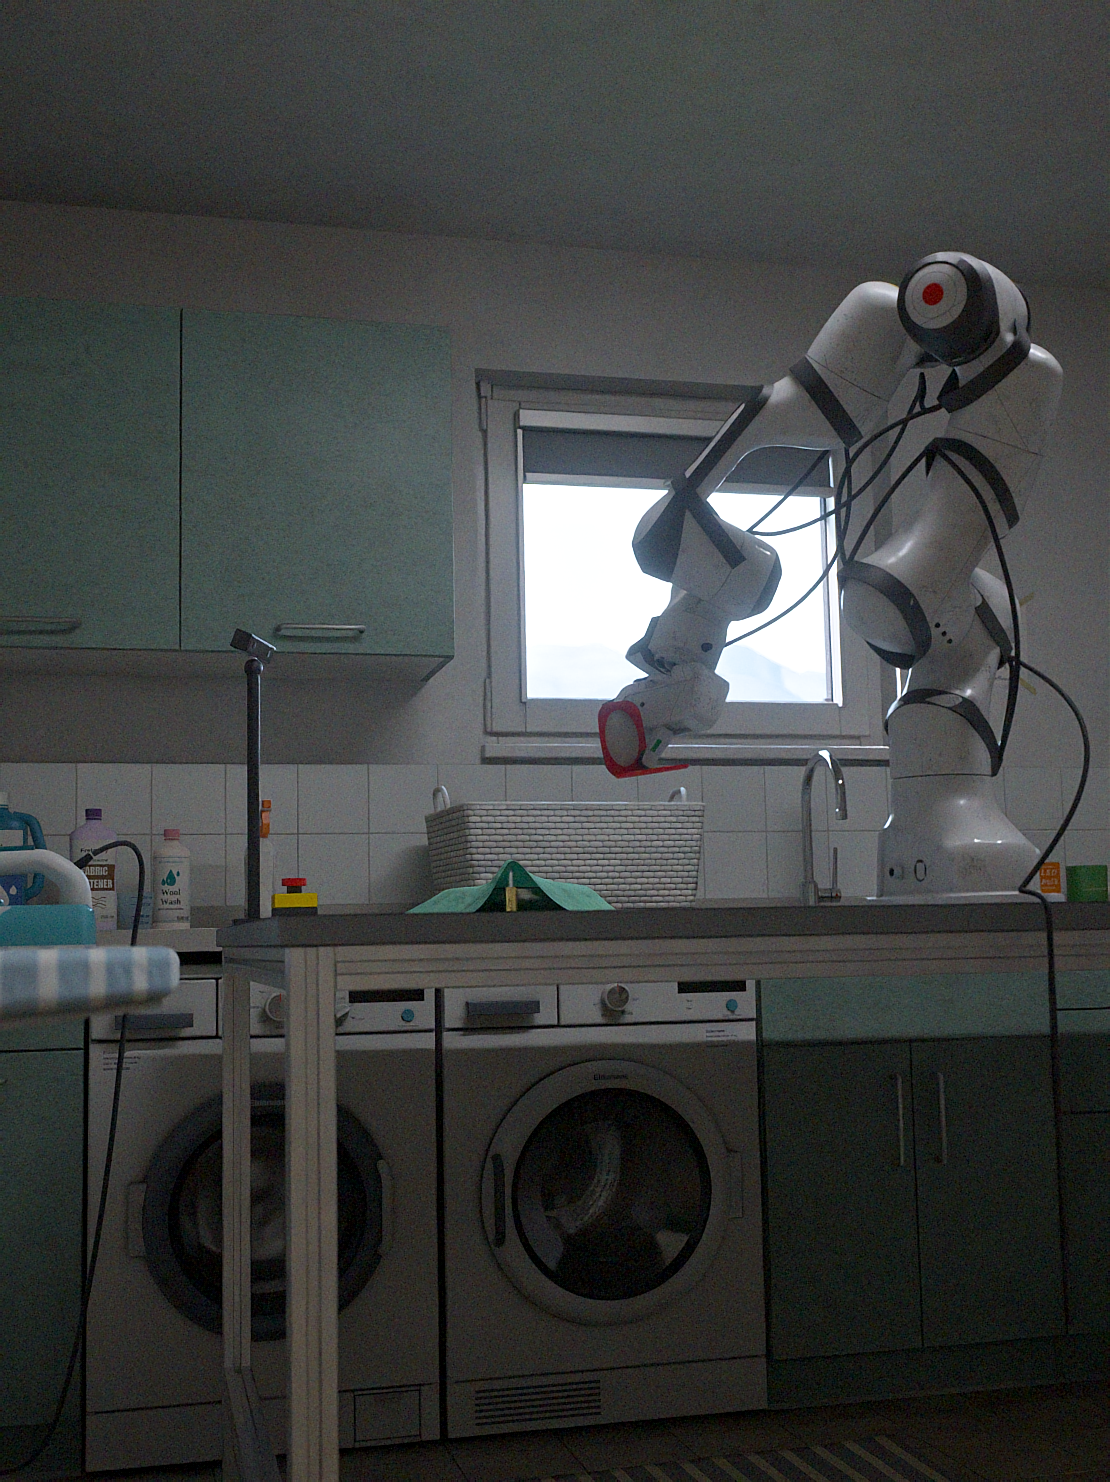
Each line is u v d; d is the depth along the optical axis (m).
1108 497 4.172
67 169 3.457
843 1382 3.209
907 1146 3.239
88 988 1.070
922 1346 3.255
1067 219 3.804
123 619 3.232
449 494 3.416
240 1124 2.726
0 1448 2.839
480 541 3.871
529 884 2.299
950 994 3.294
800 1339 3.146
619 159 3.464
